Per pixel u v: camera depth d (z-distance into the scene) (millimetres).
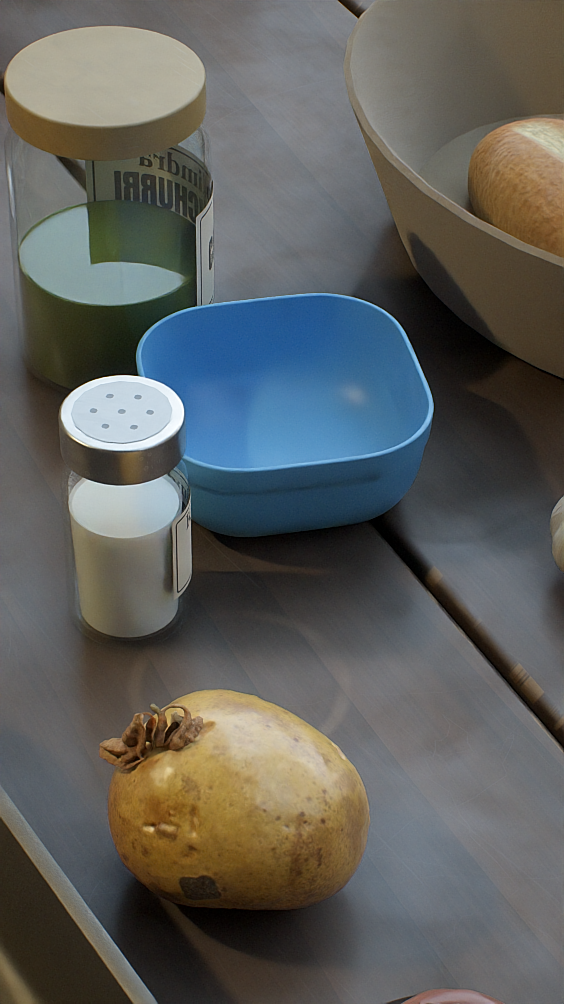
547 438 882
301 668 786
